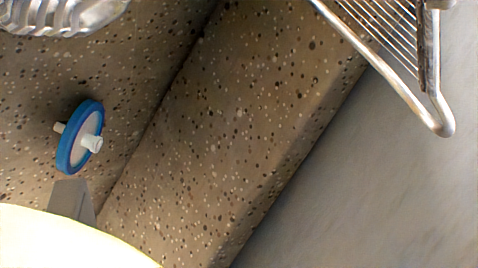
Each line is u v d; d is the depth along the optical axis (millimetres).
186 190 411
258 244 409
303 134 369
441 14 340
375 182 363
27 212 102
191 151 408
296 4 363
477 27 329
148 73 408
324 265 382
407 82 351
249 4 382
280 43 370
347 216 373
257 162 380
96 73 390
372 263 365
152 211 428
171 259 419
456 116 336
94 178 440
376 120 362
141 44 392
